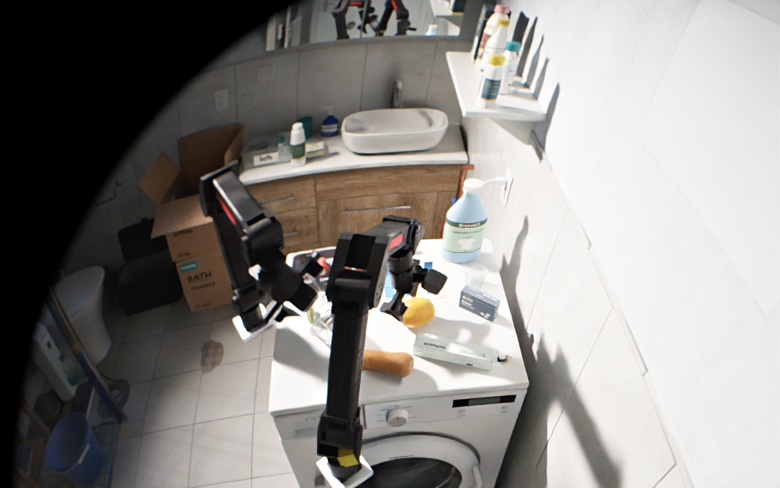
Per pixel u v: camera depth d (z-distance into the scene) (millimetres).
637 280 748
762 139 432
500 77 845
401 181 1729
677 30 484
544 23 881
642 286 738
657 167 632
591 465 1000
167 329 1813
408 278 984
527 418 1358
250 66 1144
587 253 884
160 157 1238
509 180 1252
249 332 992
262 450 1744
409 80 1566
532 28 957
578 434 1042
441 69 1561
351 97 1540
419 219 1951
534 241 1140
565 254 979
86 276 1297
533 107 977
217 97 1193
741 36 389
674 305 669
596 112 757
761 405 542
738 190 494
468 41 1455
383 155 1623
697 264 602
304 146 1425
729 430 603
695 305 624
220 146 1423
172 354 1773
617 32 618
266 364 1901
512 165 1232
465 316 1193
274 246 690
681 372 681
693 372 655
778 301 483
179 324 1844
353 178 1626
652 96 592
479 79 1001
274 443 1771
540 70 958
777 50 354
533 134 1050
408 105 1693
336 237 1874
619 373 840
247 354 1893
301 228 1749
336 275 704
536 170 1066
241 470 1683
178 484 1568
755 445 562
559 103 894
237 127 1385
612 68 668
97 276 1320
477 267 1282
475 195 1097
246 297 892
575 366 1011
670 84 544
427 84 1617
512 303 1367
